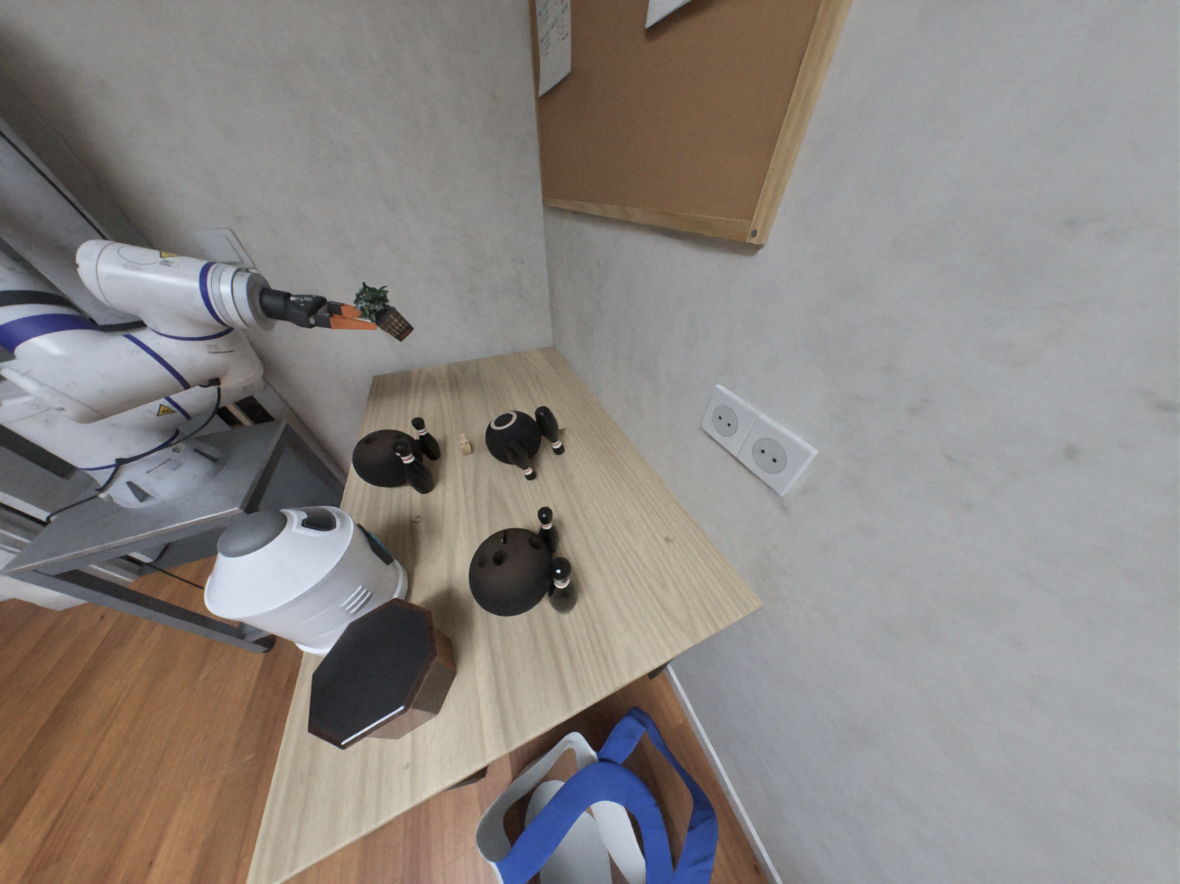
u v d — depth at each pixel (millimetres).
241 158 667
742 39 290
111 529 643
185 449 721
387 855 731
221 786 812
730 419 432
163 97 588
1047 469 198
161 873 709
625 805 579
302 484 1624
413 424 644
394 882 702
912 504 270
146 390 468
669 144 405
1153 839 198
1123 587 184
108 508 684
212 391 723
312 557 333
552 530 498
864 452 295
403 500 633
